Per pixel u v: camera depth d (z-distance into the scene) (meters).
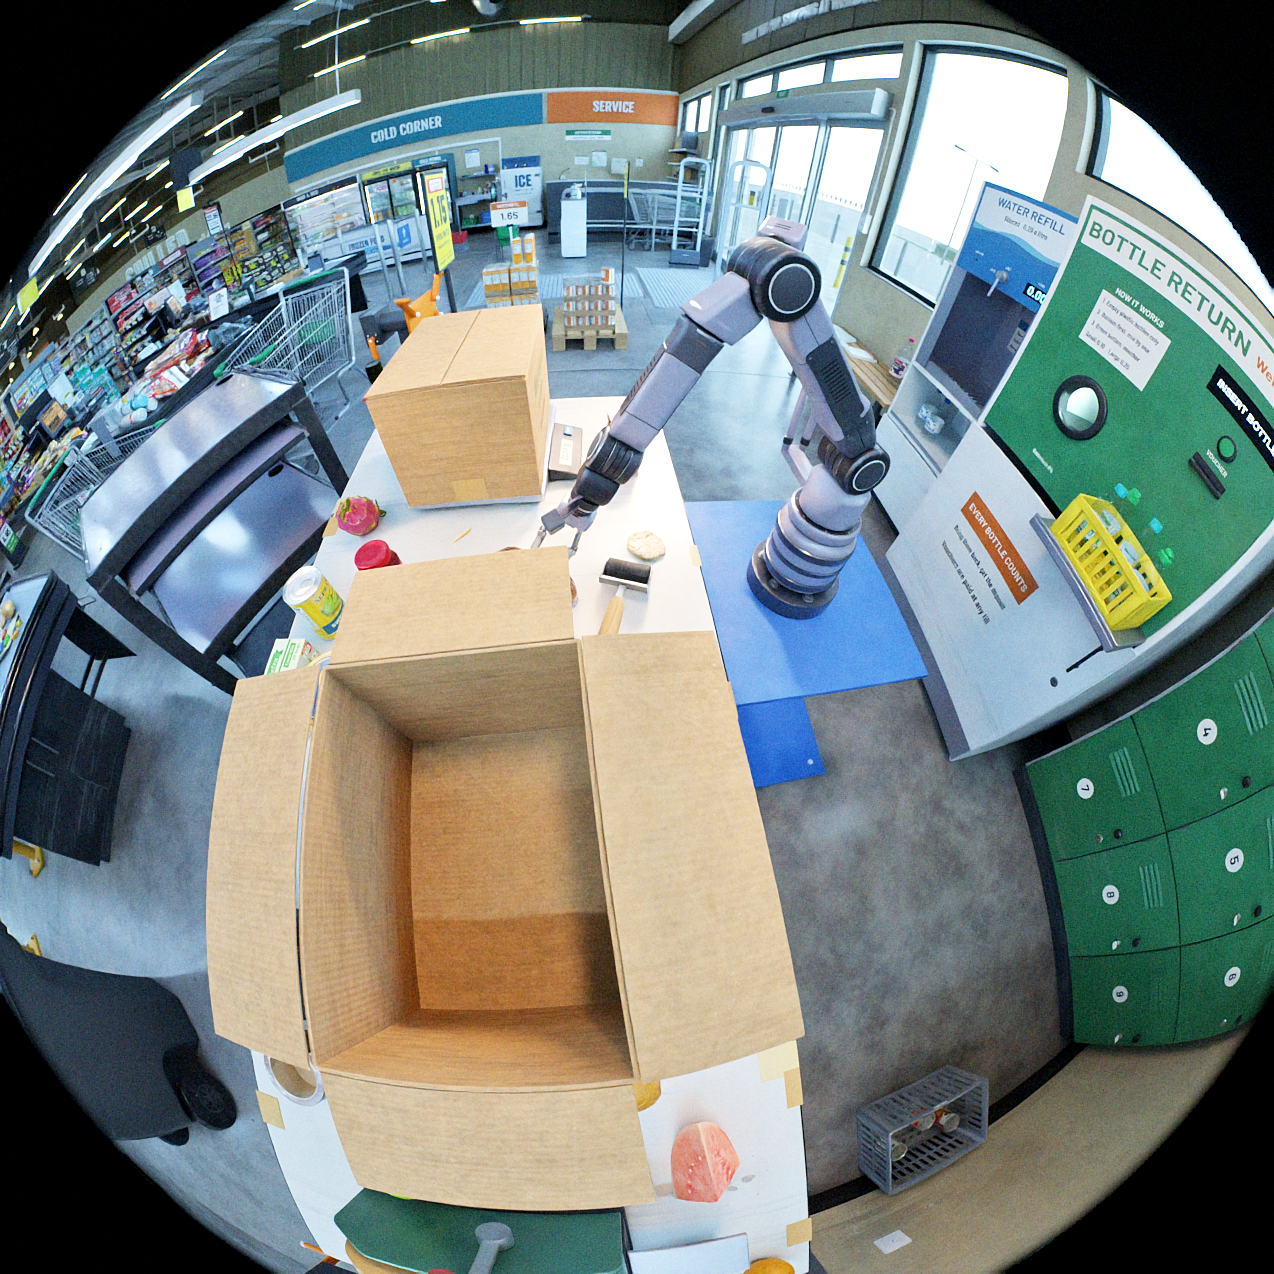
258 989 0.203
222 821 0.274
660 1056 0.218
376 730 0.444
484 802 0.514
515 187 5.692
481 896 0.454
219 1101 0.504
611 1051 0.261
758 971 0.259
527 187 5.738
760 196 3.204
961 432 1.883
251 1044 0.175
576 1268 0.130
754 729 1.477
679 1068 0.215
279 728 0.318
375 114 3.707
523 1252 0.148
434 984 0.392
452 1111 0.184
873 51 0.943
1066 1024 0.793
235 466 0.714
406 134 4.362
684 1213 0.244
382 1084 0.185
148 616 0.597
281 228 5.811
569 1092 0.202
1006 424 1.004
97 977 0.420
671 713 0.357
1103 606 0.644
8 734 0.402
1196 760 0.572
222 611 0.850
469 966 0.409
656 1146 0.305
